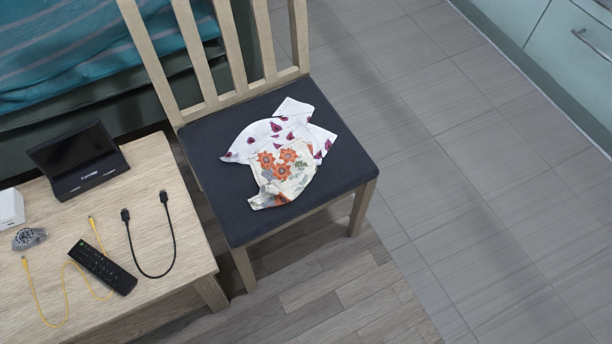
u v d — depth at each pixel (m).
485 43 1.986
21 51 1.296
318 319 1.327
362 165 1.086
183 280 0.968
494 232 1.483
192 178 1.591
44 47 1.306
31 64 1.265
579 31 1.461
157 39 1.330
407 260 1.428
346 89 1.829
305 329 1.311
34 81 1.223
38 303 0.939
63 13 1.390
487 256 1.437
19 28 1.347
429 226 1.494
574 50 1.532
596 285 1.386
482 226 1.495
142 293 0.952
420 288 1.379
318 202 1.037
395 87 1.836
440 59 1.925
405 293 1.371
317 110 1.180
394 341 1.294
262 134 1.132
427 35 2.011
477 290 1.376
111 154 1.097
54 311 0.930
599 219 1.511
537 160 1.641
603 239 1.471
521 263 1.424
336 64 1.906
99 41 1.319
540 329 1.312
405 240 1.466
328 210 1.524
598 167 1.627
